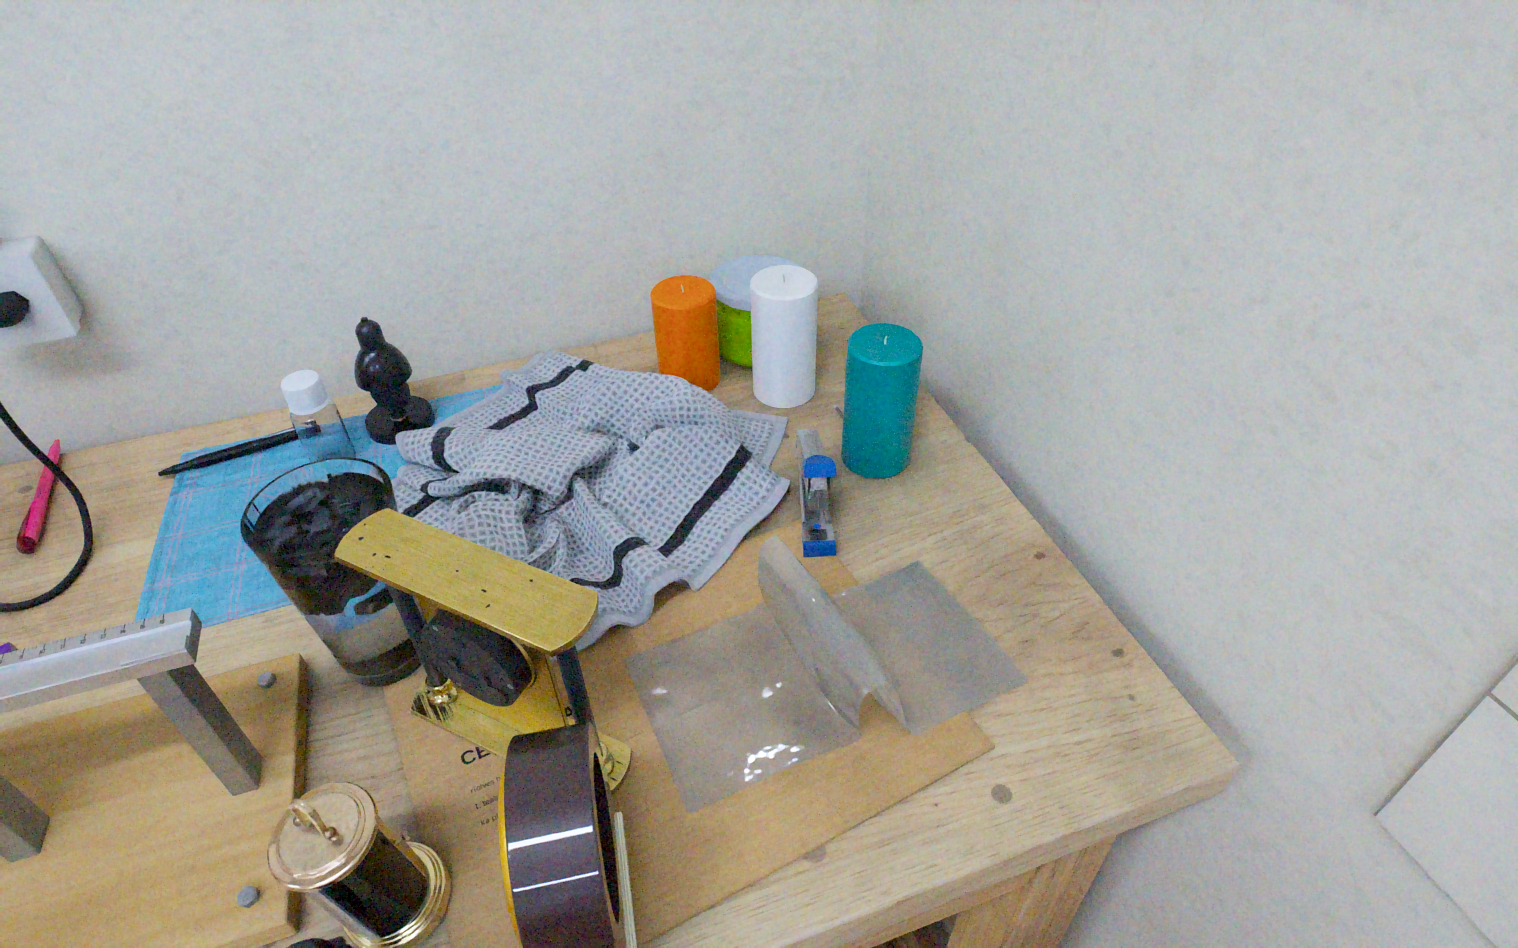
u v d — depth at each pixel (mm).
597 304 919
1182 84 505
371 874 428
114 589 674
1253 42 454
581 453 719
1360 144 413
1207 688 606
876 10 825
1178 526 597
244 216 750
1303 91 434
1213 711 605
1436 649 435
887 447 730
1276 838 574
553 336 925
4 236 700
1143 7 519
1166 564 618
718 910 486
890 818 524
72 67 648
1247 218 484
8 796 484
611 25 756
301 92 708
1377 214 413
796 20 806
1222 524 557
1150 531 626
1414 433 420
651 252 903
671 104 816
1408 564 439
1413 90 385
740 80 824
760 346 795
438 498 740
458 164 784
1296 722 535
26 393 779
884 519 716
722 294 840
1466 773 429
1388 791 482
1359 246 425
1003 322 748
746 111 844
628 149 829
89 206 707
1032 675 599
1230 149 484
